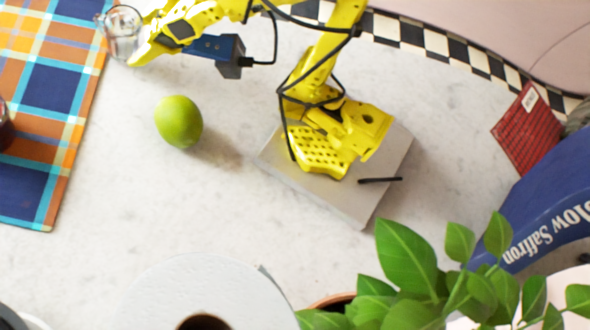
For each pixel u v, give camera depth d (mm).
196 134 581
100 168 603
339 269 569
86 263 560
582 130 451
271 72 663
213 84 653
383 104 653
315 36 688
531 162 631
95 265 559
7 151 602
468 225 595
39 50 656
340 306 431
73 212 581
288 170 592
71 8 684
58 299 544
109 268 559
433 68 680
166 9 553
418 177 616
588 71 1655
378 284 309
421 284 241
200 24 518
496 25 1636
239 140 624
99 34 670
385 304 287
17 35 664
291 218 589
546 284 270
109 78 650
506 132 645
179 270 297
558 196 381
